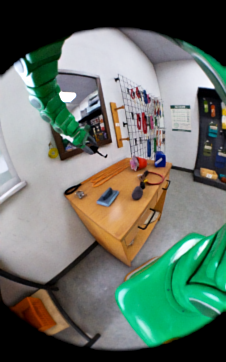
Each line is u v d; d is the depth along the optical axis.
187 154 1.845
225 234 0.058
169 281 0.111
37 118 0.282
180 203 1.279
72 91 0.334
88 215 0.359
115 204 0.391
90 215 0.358
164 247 0.811
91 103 0.470
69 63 0.182
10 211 0.283
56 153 0.421
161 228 1.022
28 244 0.375
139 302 0.090
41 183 0.422
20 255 0.311
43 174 0.420
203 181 1.497
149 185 0.466
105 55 0.263
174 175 2.020
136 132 1.002
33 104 0.134
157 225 1.072
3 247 0.214
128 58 0.409
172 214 1.153
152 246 0.860
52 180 0.474
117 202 0.399
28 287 0.281
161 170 0.590
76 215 0.676
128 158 0.928
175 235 0.889
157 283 0.117
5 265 0.183
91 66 0.291
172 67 0.632
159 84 1.163
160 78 1.025
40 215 0.445
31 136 0.300
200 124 1.187
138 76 0.676
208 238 0.110
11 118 0.168
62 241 0.606
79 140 0.363
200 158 1.626
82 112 0.457
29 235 0.385
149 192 0.419
